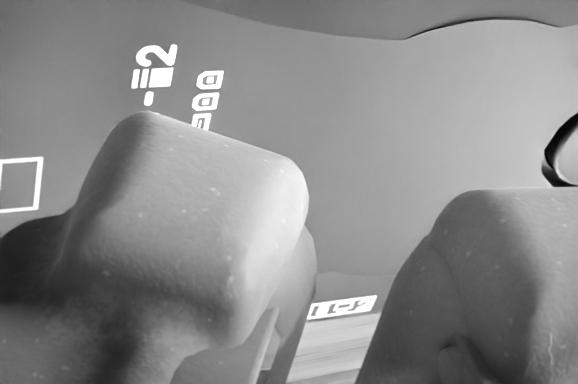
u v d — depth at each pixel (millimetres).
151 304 88
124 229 87
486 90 126
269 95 118
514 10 120
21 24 104
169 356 87
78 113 113
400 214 136
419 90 123
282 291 93
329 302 145
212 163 92
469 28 119
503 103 128
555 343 91
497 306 92
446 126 128
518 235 94
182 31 110
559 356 91
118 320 88
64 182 118
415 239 140
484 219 96
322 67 117
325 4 113
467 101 126
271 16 111
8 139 112
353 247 137
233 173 92
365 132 125
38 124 112
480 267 94
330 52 116
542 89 128
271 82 117
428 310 97
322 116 122
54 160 116
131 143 93
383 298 147
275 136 122
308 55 116
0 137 112
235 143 95
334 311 147
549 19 122
